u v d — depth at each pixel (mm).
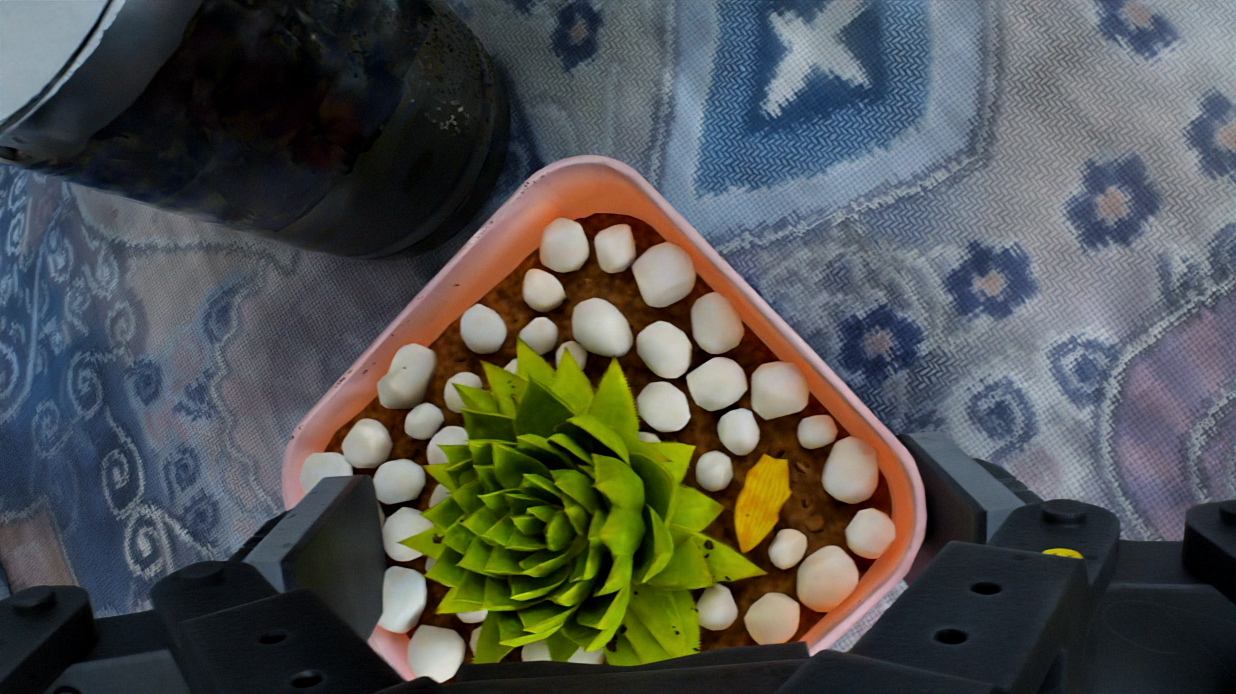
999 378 197
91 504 282
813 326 213
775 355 144
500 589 128
